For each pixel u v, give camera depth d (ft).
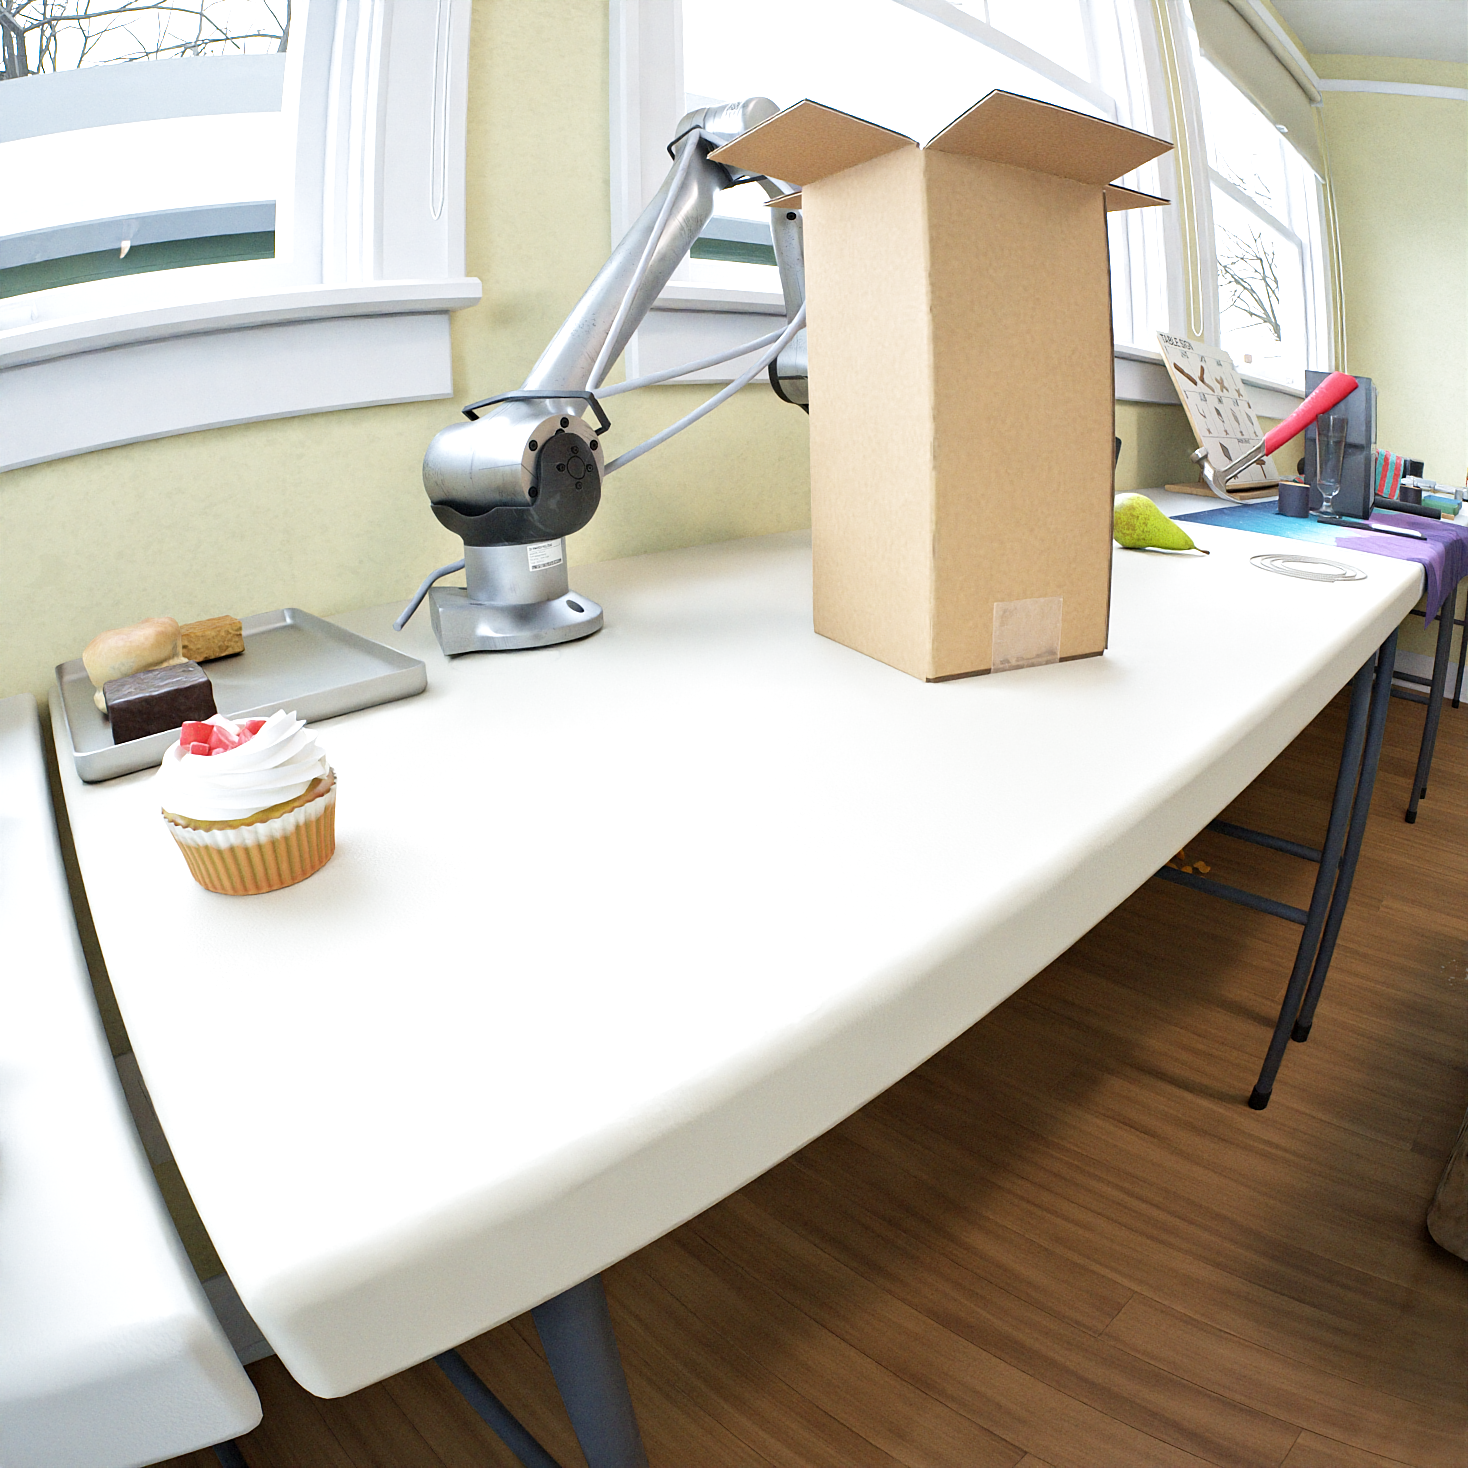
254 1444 2.064
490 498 1.822
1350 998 4.224
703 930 0.875
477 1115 0.627
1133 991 4.609
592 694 1.584
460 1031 0.724
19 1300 0.372
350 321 2.150
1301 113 6.934
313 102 2.065
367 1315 0.490
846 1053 0.771
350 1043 0.700
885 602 1.664
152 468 1.937
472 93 2.203
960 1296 2.878
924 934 0.853
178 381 1.885
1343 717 8.480
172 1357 0.392
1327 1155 3.192
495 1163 0.580
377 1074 0.664
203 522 2.066
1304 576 2.576
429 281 2.183
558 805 1.156
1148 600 2.206
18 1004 0.688
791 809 1.127
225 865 0.907
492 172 2.330
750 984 0.789
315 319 2.095
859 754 1.289
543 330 2.589
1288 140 6.518
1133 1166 3.400
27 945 0.790
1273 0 6.541
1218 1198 3.121
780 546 3.034
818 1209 3.376
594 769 1.266
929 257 1.360
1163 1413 2.193
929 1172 3.532
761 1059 0.706
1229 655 1.722
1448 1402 1.757
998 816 1.084
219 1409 0.415
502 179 2.358
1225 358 5.573
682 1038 0.719
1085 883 1.026
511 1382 2.535
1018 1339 2.644
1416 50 6.377
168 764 0.915
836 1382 2.553
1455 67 6.233
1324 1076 3.689
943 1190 3.423
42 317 1.749
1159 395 5.235
